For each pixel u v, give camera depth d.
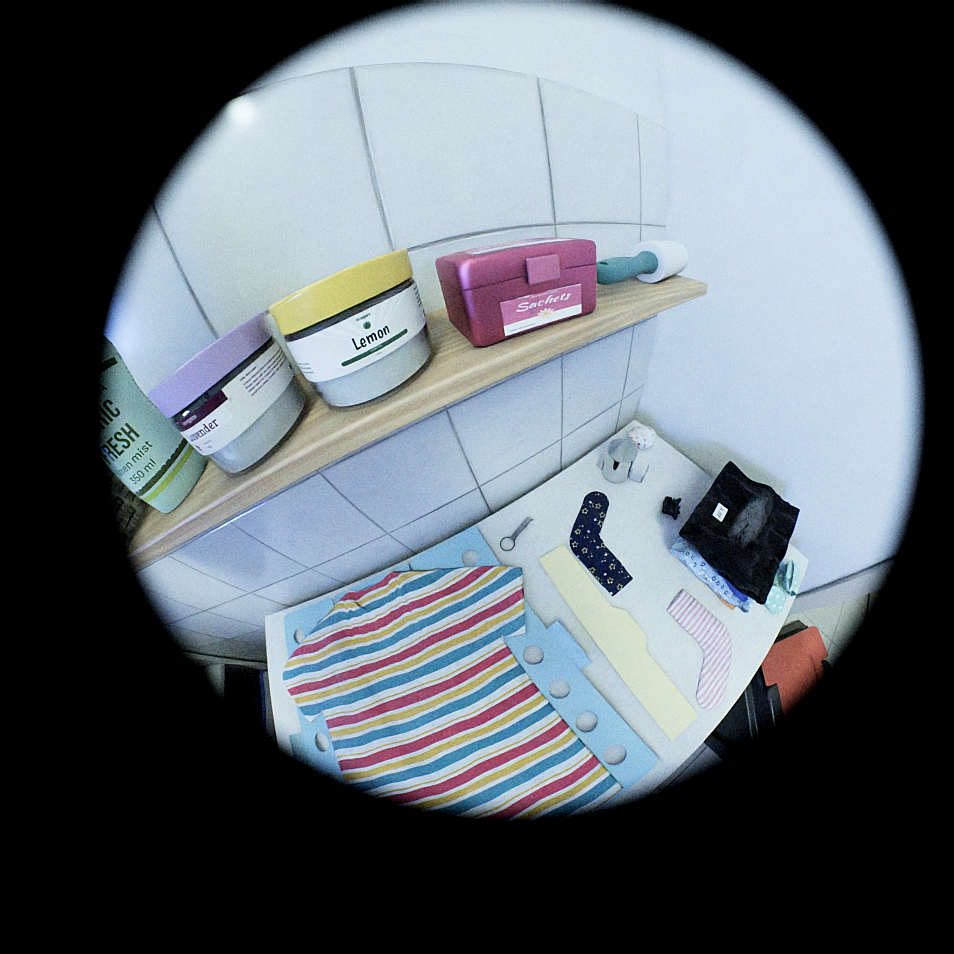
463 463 0.401
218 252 0.100
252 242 0.116
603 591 0.342
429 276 0.229
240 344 0.083
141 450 0.056
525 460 0.492
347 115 0.098
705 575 0.283
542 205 0.240
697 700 0.157
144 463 0.057
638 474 0.509
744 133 0.144
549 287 0.157
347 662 0.242
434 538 0.477
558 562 0.394
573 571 0.376
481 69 0.113
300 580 0.329
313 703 0.171
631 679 0.214
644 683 0.204
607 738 0.149
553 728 0.174
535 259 0.137
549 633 0.297
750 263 0.259
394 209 0.173
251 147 0.072
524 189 0.219
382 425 0.132
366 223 0.167
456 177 0.181
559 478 0.538
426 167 0.162
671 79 0.156
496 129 0.164
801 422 0.267
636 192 0.286
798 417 0.271
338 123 0.099
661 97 0.192
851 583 0.157
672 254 0.233
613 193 0.271
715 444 0.471
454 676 0.244
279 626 0.277
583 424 0.541
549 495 0.510
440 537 0.486
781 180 0.146
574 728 0.171
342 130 0.105
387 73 0.087
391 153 0.139
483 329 0.153
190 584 0.172
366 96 0.094
